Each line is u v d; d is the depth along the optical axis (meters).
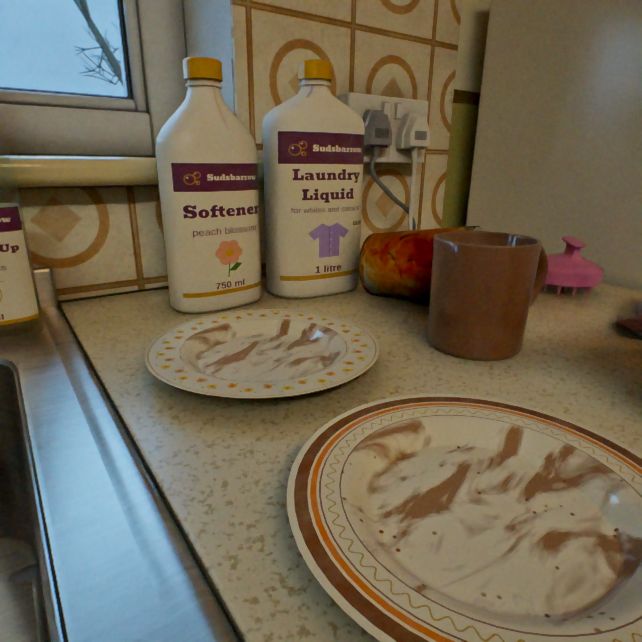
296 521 0.179
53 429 0.273
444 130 0.756
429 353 0.384
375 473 0.223
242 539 0.194
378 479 0.220
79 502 0.216
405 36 0.663
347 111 0.494
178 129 0.420
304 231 0.504
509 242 0.399
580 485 0.216
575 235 0.644
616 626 0.141
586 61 0.594
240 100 0.555
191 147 0.423
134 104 0.631
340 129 0.489
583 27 0.590
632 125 0.565
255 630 0.156
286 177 0.483
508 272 0.342
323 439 0.233
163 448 0.254
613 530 0.191
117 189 0.506
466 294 0.354
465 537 0.187
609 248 0.611
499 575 0.170
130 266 0.536
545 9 0.624
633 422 0.285
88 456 0.249
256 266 0.503
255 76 0.558
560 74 0.623
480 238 0.410
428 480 0.220
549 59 0.631
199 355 0.356
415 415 0.257
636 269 0.589
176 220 0.442
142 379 0.333
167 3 0.612
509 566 0.174
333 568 0.159
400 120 0.662
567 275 0.538
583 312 0.494
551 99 0.638
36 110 0.565
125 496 0.218
